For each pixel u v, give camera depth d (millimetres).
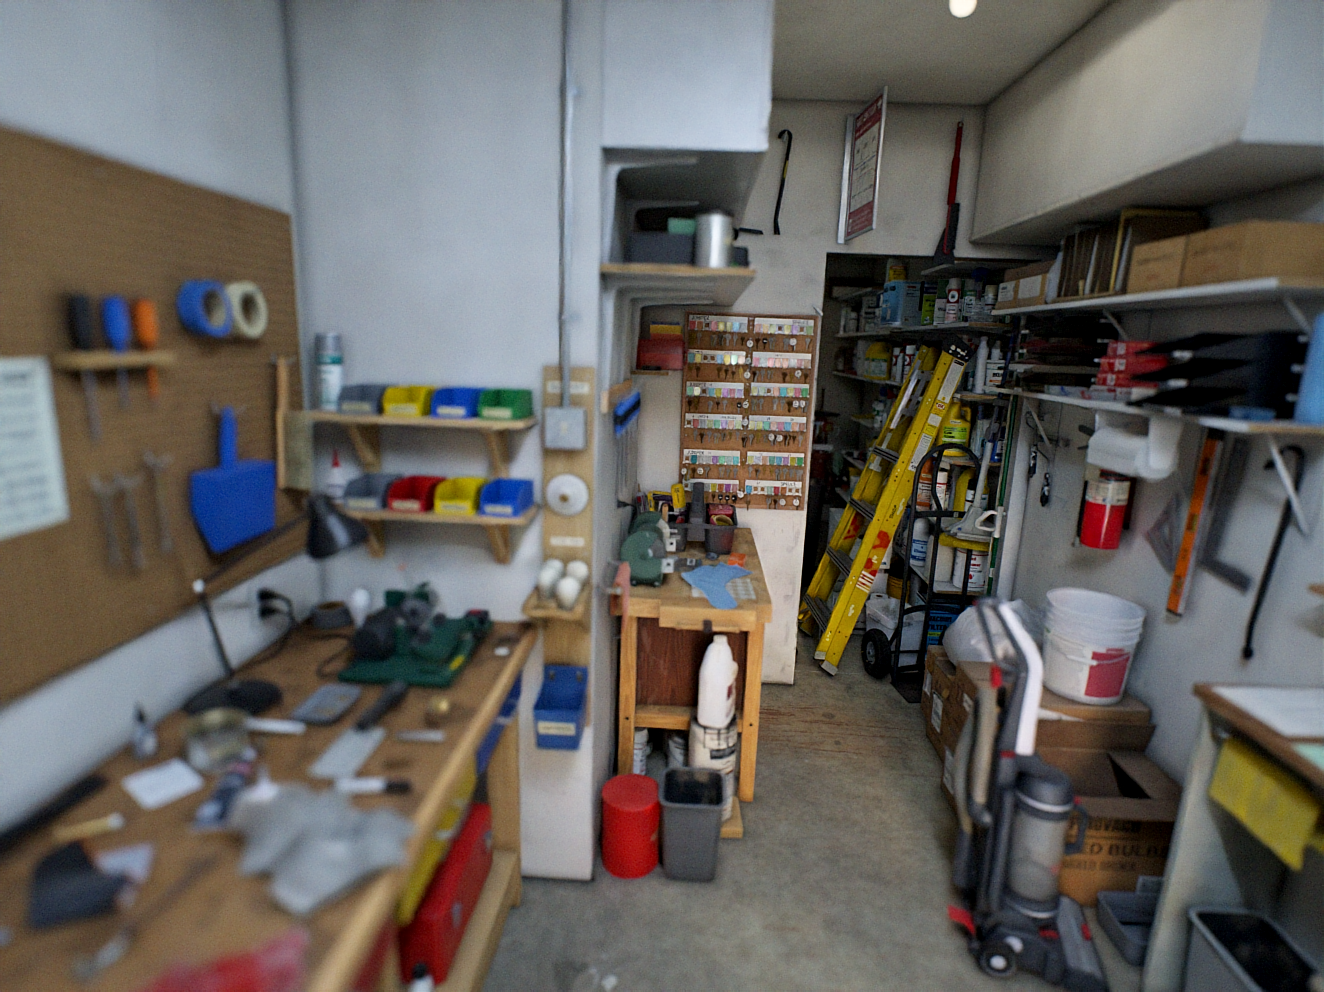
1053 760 2389
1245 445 1988
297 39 1755
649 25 1719
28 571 1105
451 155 1798
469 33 1737
